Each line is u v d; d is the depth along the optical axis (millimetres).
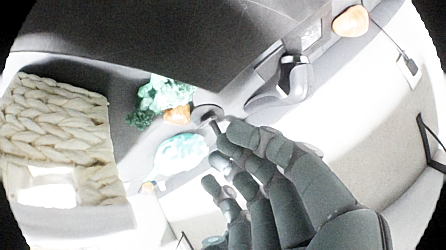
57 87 63
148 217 665
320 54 257
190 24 55
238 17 61
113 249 385
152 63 65
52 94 57
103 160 86
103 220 54
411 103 106
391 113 159
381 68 165
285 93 205
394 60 128
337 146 258
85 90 94
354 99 228
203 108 242
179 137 291
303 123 312
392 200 128
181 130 285
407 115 120
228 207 104
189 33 60
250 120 385
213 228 491
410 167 102
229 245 75
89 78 93
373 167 191
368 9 121
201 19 55
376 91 186
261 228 65
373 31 146
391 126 160
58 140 54
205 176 123
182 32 57
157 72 72
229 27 66
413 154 99
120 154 241
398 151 141
